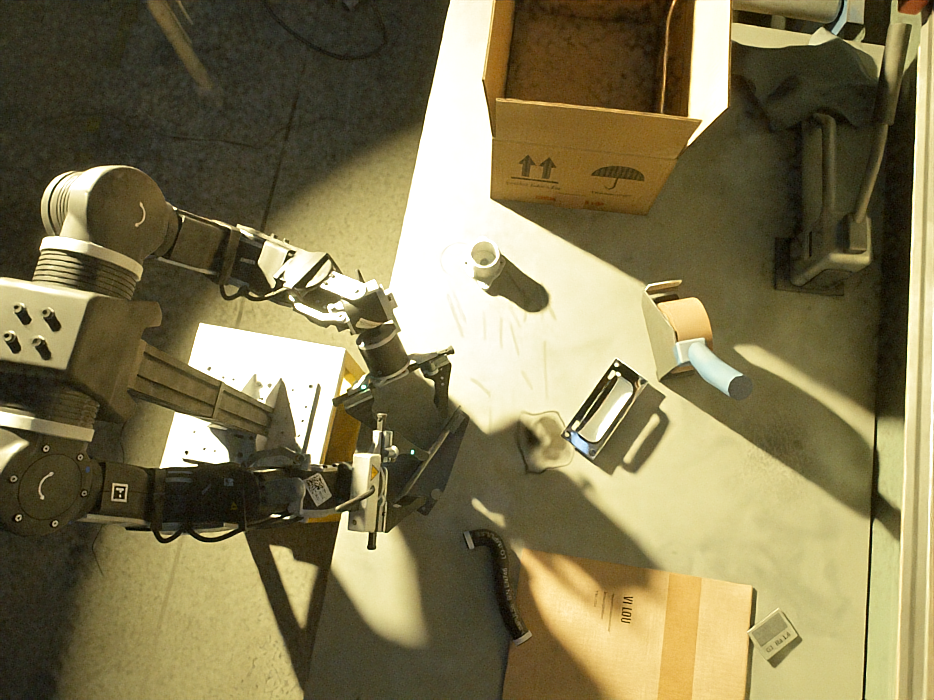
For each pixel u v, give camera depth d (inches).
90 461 31.49
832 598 40.60
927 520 20.72
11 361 28.01
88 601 72.03
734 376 33.43
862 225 39.24
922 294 22.87
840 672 39.71
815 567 40.98
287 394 57.81
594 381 43.32
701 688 39.29
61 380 28.42
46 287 28.80
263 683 70.46
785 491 41.95
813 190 45.26
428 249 45.15
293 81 85.75
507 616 39.17
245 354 58.93
